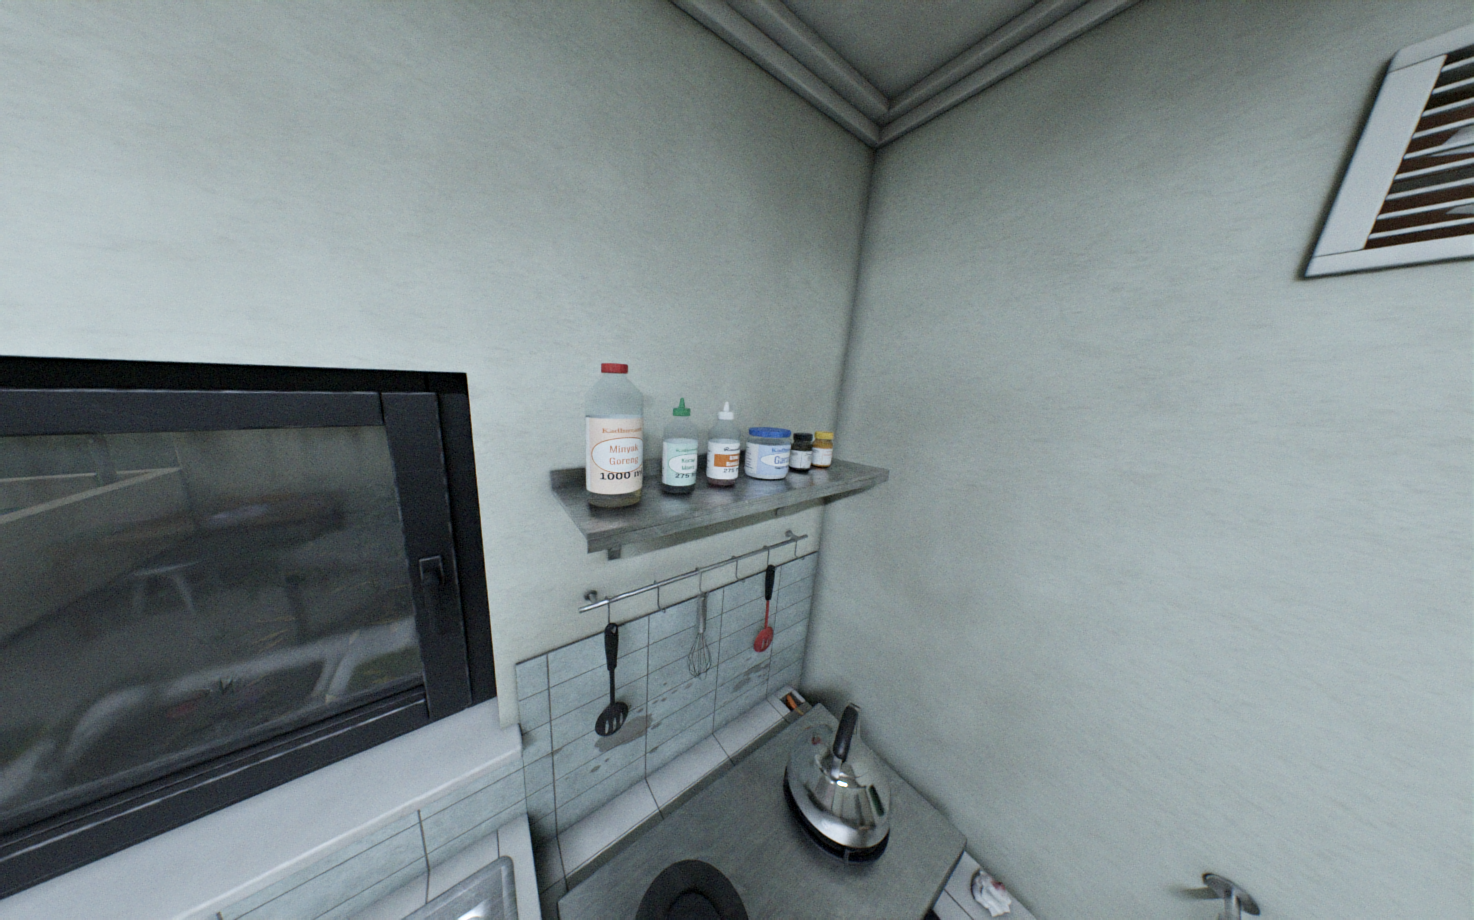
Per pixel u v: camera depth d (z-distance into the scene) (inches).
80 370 13.55
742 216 25.11
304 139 13.53
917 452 30.33
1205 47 17.46
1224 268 17.50
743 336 27.48
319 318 14.75
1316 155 15.43
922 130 28.08
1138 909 21.64
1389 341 14.51
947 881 24.76
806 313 30.83
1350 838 16.00
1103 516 21.56
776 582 36.43
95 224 11.53
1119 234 20.18
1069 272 21.95
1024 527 24.74
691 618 30.57
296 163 13.55
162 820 16.81
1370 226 14.41
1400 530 14.62
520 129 17.11
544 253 18.79
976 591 27.48
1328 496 15.80
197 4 11.70
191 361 13.17
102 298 11.88
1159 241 19.05
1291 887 17.31
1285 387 16.43
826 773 25.83
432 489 20.00
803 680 43.72
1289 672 16.91
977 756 28.33
